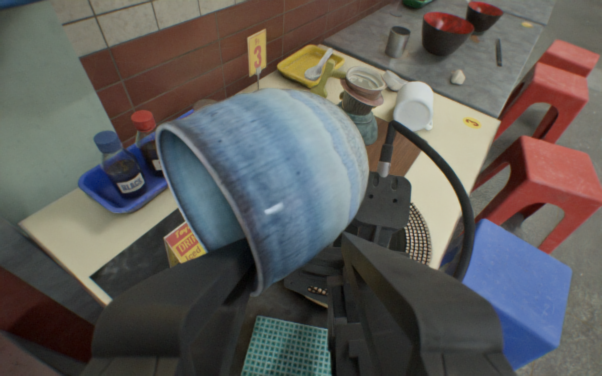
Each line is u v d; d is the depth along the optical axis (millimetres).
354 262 122
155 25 551
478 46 1124
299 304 449
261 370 371
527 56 1116
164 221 512
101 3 465
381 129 735
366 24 1136
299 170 112
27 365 442
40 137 489
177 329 66
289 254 117
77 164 563
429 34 979
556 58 1829
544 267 853
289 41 910
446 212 597
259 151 108
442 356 68
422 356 67
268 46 841
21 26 404
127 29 515
